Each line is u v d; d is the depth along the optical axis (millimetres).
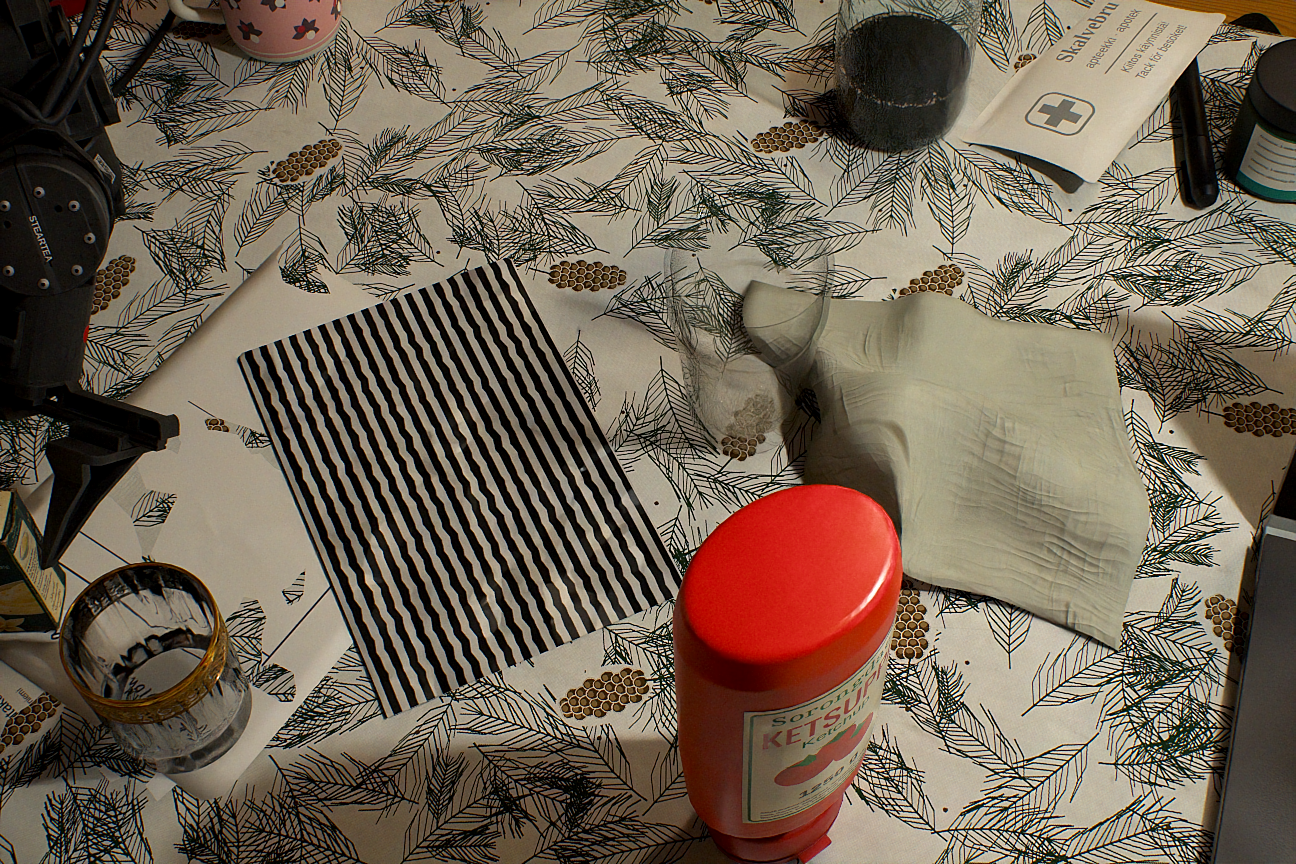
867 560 680
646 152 1132
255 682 936
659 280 1075
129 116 1160
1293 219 1088
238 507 995
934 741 908
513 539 978
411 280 1081
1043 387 1022
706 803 793
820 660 671
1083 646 936
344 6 1212
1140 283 1065
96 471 933
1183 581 955
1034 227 1090
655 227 1099
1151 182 1107
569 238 1095
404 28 1198
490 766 907
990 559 957
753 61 1173
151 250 1099
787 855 864
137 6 1217
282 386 1038
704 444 1010
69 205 816
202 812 897
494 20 1201
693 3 1203
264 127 1153
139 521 992
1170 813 884
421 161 1133
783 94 1157
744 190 1113
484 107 1157
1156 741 905
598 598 957
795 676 673
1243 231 1085
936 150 1126
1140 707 915
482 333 1055
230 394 1037
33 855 883
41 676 941
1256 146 1069
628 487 995
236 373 1045
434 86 1168
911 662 933
